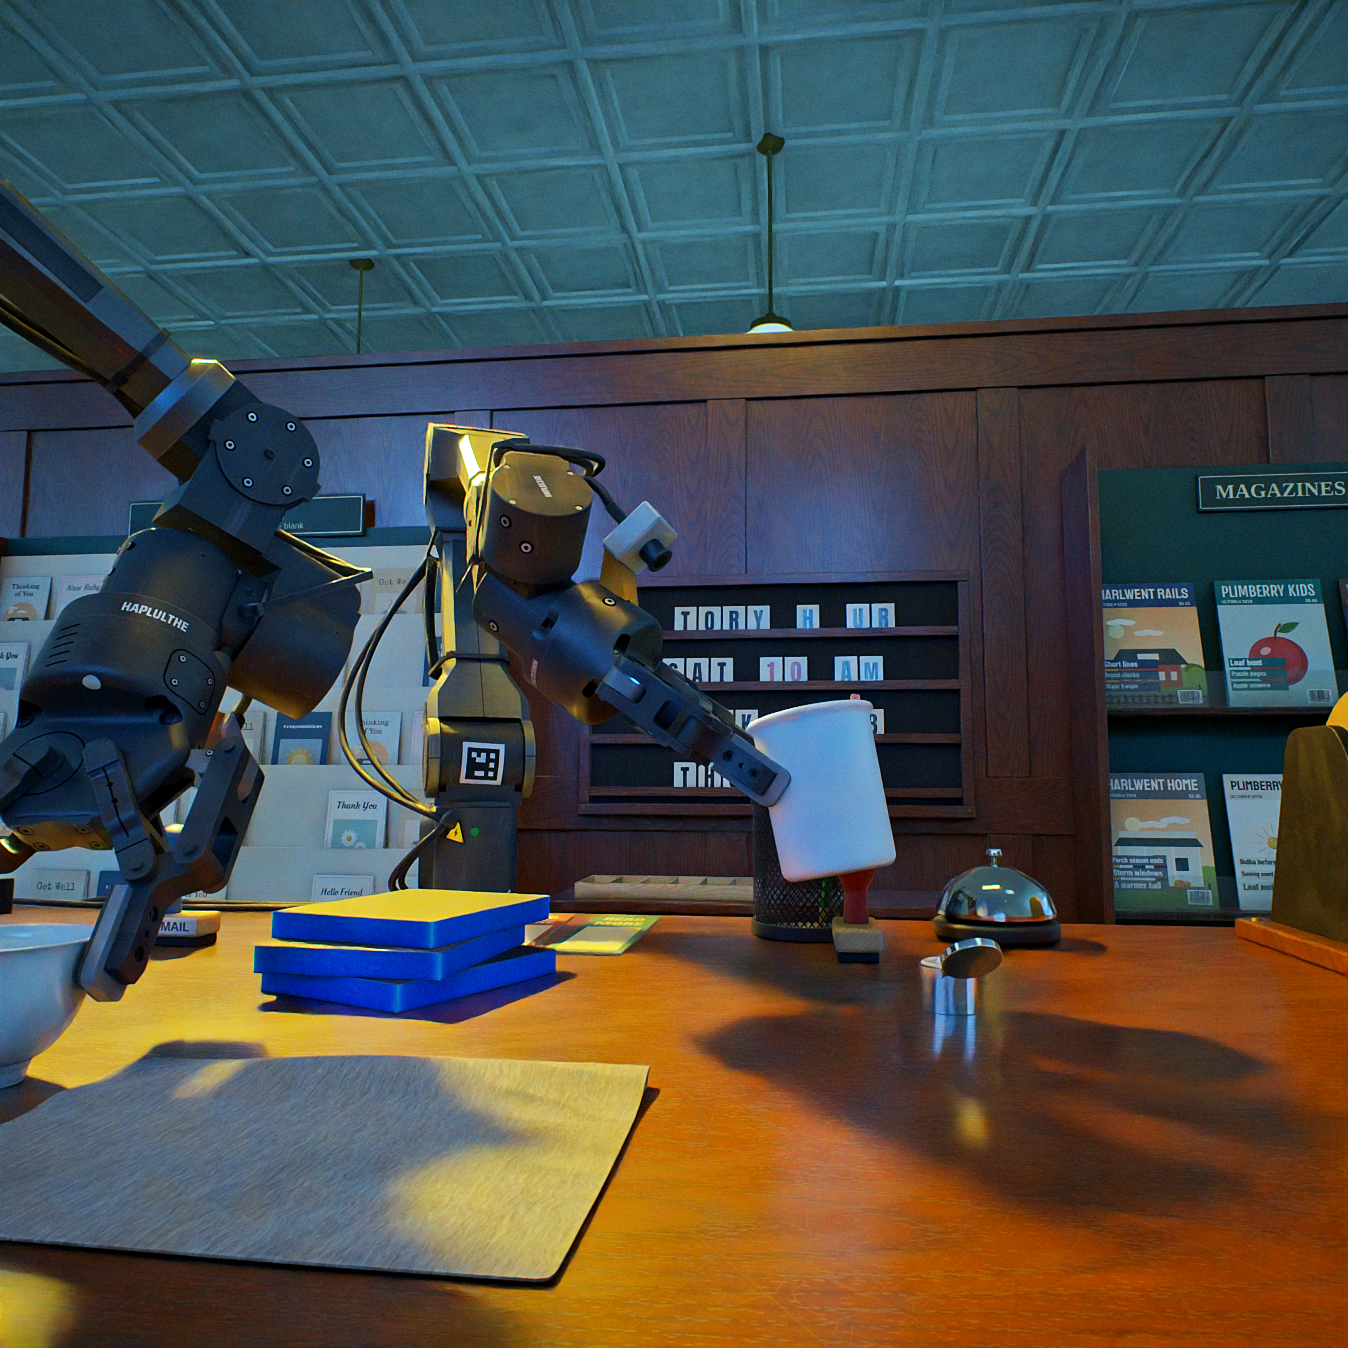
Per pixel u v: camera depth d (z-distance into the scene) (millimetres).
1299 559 2103
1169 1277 221
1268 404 2159
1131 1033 437
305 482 510
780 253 4917
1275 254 4910
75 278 454
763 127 3982
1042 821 2130
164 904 386
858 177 4315
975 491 2231
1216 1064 390
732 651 2232
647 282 5188
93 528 2499
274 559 505
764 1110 333
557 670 567
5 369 6368
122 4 3361
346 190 4421
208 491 481
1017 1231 244
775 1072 377
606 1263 227
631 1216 251
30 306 463
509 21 3433
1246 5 3345
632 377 2348
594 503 2341
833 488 2273
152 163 4231
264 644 490
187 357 486
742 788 520
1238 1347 194
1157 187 4374
